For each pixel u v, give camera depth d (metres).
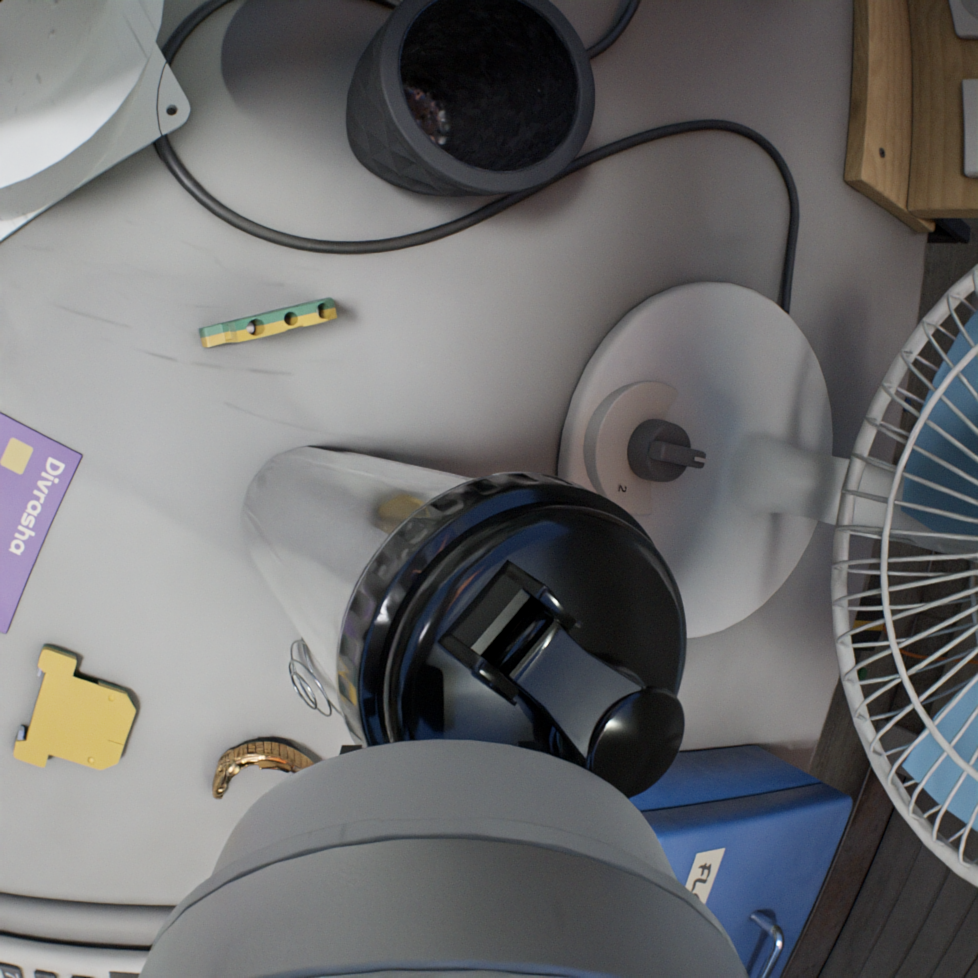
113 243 0.299
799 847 0.449
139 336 0.313
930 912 1.904
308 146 0.329
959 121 0.454
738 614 0.488
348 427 0.365
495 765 0.119
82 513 0.315
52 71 0.185
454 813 0.103
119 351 0.310
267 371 0.342
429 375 0.379
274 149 0.322
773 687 0.547
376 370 0.366
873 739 0.280
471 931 0.061
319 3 0.314
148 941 0.361
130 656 0.336
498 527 0.180
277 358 0.343
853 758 1.940
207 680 0.355
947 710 0.245
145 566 0.332
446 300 0.375
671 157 0.420
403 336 0.369
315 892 0.068
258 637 0.363
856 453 0.307
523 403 0.406
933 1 0.452
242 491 0.347
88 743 0.324
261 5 0.302
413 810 0.104
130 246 0.303
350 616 0.187
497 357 0.394
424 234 0.357
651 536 0.430
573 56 0.278
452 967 0.057
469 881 0.068
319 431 0.359
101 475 0.316
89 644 0.326
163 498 0.331
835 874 2.054
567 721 0.177
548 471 0.421
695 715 0.513
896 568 1.853
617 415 0.402
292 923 0.064
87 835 0.337
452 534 0.183
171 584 0.339
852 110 0.480
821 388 0.487
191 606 0.345
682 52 0.410
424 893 0.066
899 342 0.547
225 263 0.324
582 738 0.178
